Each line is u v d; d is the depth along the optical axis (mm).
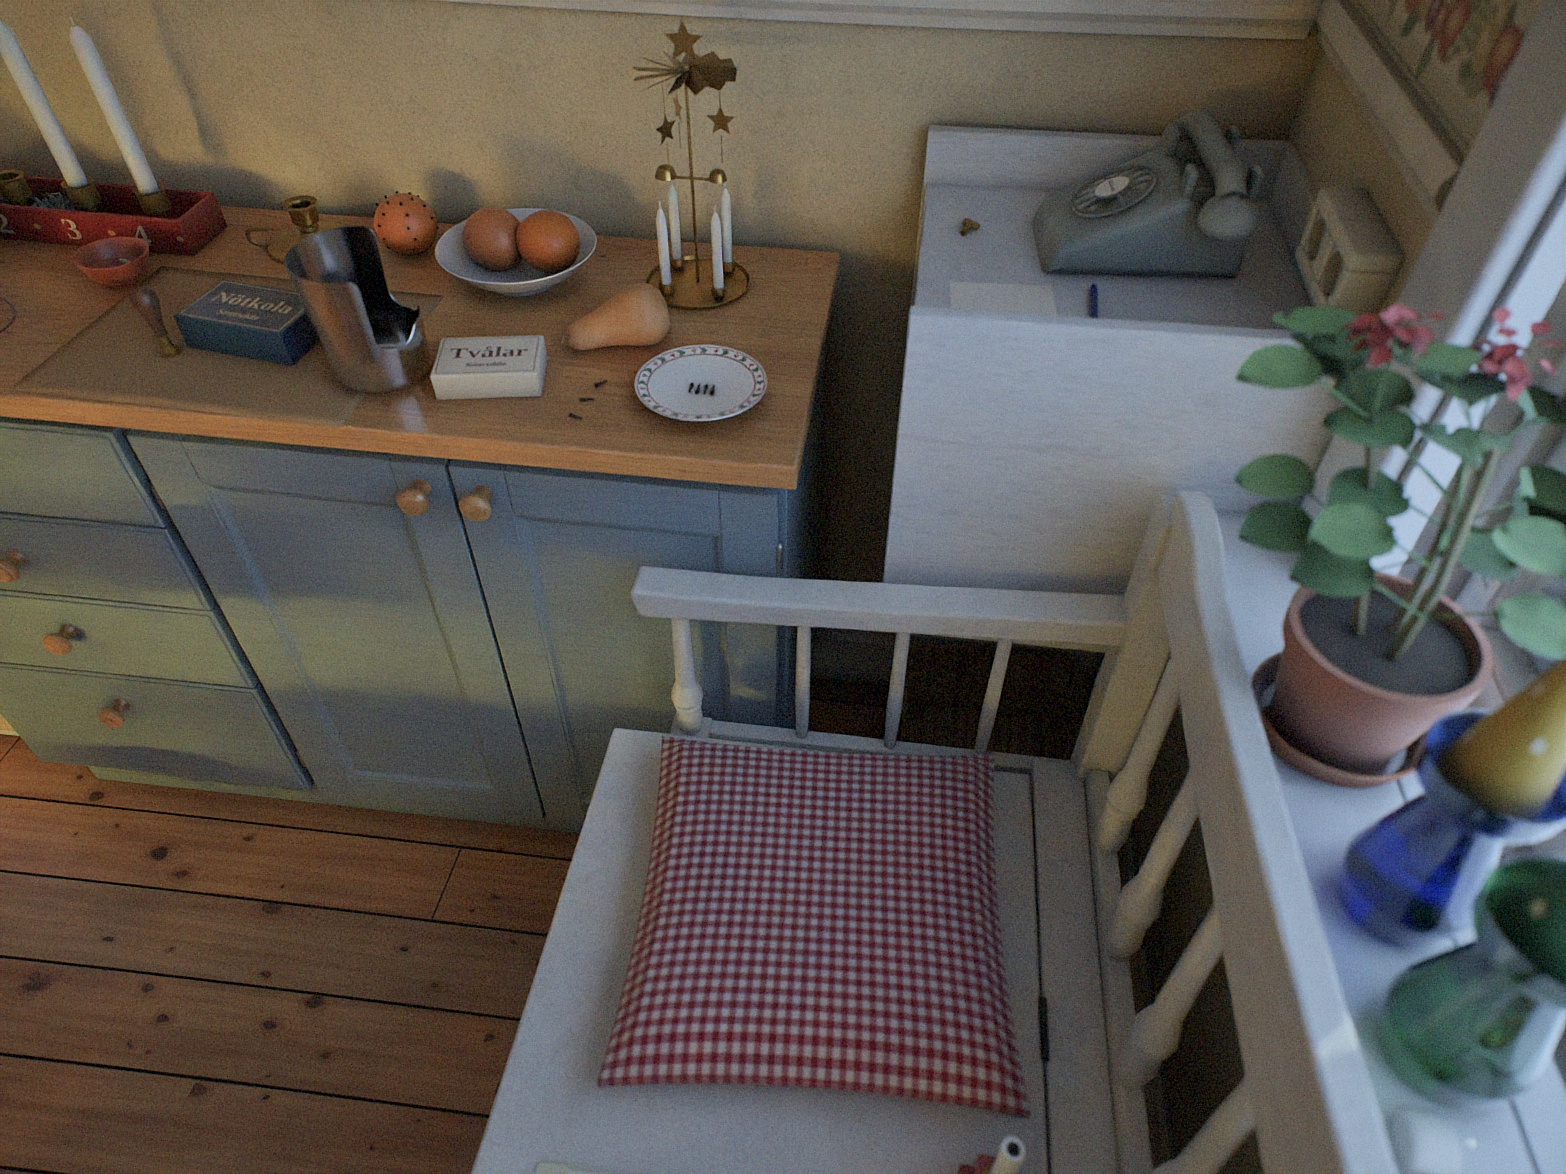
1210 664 816
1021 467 1031
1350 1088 569
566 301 1260
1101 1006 1049
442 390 1105
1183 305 1060
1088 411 976
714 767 1126
